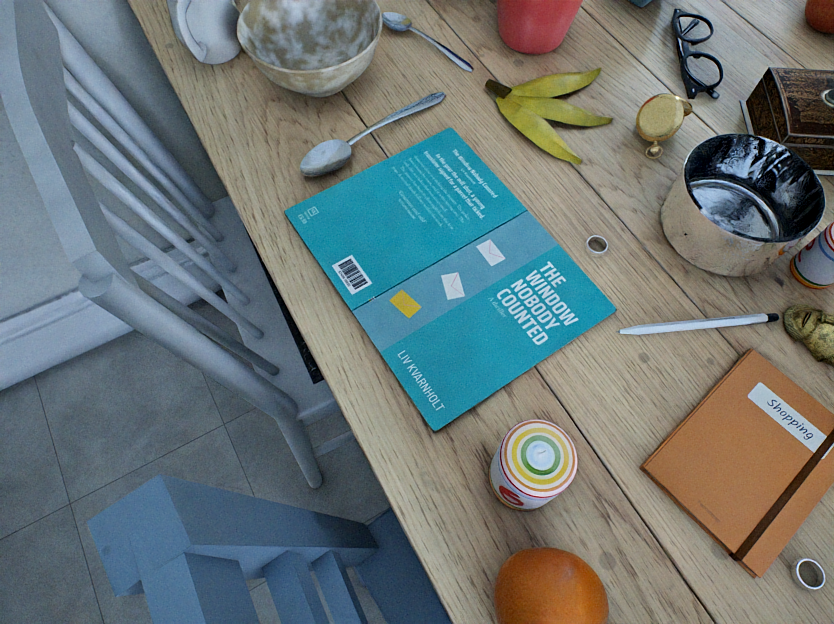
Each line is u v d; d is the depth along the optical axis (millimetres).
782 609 395
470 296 498
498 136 591
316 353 479
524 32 616
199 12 575
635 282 513
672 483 425
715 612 394
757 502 419
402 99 614
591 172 570
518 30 618
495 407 459
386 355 472
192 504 251
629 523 420
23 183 903
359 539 586
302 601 338
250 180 562
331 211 537
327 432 1204
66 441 1191
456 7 684
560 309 493
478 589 399
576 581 346
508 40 641
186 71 630
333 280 503
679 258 525
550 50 645
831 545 414
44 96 481
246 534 291
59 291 1126
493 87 608
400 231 527
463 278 505
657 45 656
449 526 418
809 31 669
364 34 613
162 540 228
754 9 687
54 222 383
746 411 450
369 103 611
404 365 468
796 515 415
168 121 948
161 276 1212
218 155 576
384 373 472
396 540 687
